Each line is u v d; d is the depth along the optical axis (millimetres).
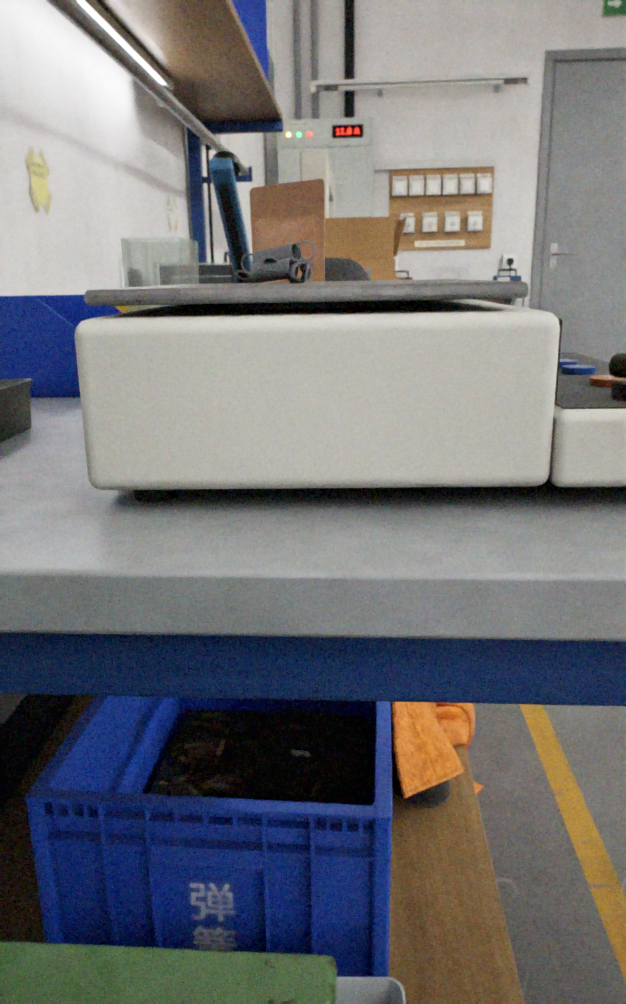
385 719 902
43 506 426
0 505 430
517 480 401
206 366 390
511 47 4517
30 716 1309
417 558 337
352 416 394
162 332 386
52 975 233
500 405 389
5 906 947
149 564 336
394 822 1078
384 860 752
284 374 389
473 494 433
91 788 913
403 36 4541
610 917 1167
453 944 880
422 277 4905
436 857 1012
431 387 388
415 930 900
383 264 2183
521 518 389
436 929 901
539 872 1257
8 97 1221
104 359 391
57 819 797
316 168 2568
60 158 1436
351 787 1080
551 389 388
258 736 1209
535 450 395
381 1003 727
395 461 399
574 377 508
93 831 797
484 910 926
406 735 1076
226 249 3285
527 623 323
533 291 4867
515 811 1401
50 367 816
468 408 390
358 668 373
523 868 1266
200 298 390
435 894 951
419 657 369
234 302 391
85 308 991
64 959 239
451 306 458
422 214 4791
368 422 394
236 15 1495
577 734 1630
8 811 1117
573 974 1074
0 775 1198
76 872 814
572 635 323
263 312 428
